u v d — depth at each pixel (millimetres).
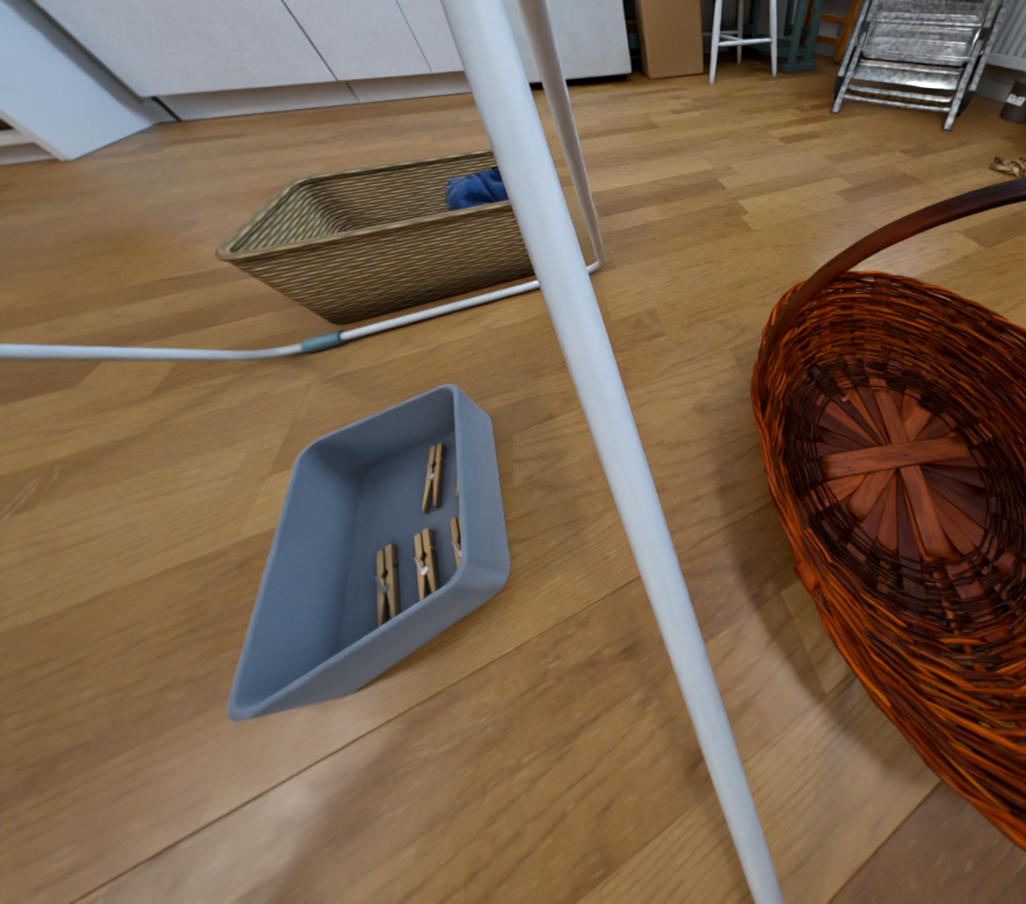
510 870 214
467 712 260
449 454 394
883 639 262
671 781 237
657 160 1020
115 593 310
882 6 1358
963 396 443
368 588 308
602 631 291
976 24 1192
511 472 384
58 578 317
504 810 229
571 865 215
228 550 332
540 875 213
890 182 913
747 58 2223
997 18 1171
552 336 527
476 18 82
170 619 297
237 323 548
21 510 357
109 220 775
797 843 221
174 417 432
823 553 322
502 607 303
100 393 457
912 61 1302
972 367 436
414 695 266
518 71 89
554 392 457
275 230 505
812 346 479
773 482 258
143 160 1023
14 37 983
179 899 207
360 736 252
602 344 105
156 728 254
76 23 1041
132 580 316
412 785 236
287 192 546
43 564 325
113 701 264
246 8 1151
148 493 369
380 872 213
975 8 1236
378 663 256
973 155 1047
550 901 207
